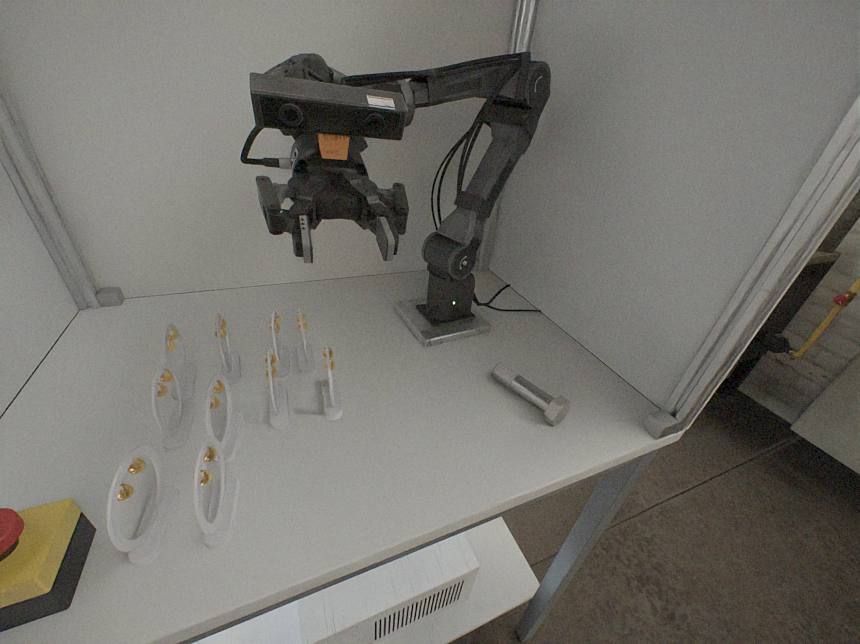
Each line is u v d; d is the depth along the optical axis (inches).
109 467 15.36
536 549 47.59
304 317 21.19
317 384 20.73
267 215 11.25
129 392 18.96
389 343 24.72
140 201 23.79
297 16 21.97
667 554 48.58
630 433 19.70
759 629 42.23
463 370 22.98
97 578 12.04
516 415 20.07
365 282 32.17
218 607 11.67
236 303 27.28
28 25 18.19
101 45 19.50
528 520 50.82
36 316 20.45
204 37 20.88
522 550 47.33
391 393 20.65
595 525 25.57
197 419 17.89
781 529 53.12
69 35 18.88
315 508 14.67
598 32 21.74
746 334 16.54
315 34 22.75
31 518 11.48
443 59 26.32
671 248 19.57
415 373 22.32
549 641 39.51
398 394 20.63
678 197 18.85
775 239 14.52
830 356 65.66
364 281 32.32
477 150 31.07
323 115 11.51
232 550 13.11
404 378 21.83
